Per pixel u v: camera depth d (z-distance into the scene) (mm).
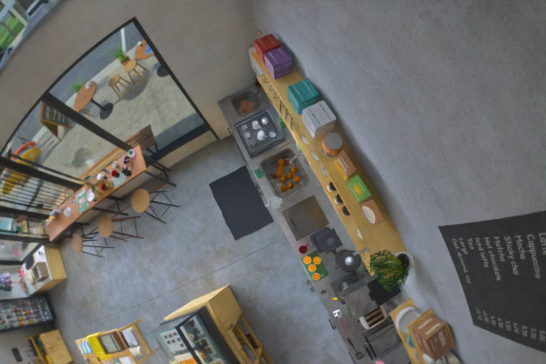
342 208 1552
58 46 860
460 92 467
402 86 689
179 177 3360
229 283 3024
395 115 819
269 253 3090
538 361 267
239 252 3108
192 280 3045
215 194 3275
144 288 3031
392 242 1272
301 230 2237
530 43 194
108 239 3206
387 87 771
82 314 2919
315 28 977
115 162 2339
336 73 1069
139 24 1202
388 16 541
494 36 273
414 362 1331
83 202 2320
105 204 3199
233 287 3011
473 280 692
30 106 1019
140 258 3130
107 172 2351
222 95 2520
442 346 928
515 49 240
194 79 2054
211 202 3262
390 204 1236
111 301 2984
